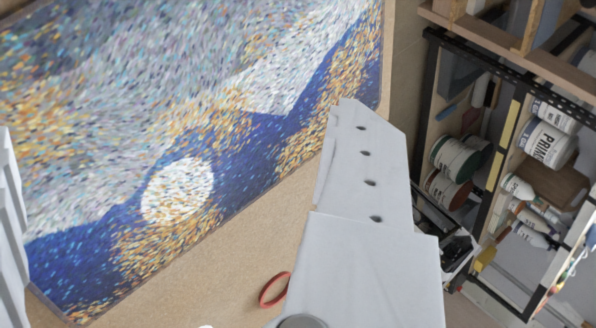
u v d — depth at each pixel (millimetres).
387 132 106
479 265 2870
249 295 490
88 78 245
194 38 274
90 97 251
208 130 320
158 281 380
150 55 262
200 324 457
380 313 55
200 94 299
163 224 341
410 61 2175
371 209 83
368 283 58
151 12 248
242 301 487
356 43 375
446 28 1928
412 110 2442
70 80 239
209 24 276
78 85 243
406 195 88
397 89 2232
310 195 463
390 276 59
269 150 375
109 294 343
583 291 3047
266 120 354
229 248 420
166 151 306
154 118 286
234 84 314
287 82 347
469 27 1860
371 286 57
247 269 460
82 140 262
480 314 4147
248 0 285
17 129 233
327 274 58
